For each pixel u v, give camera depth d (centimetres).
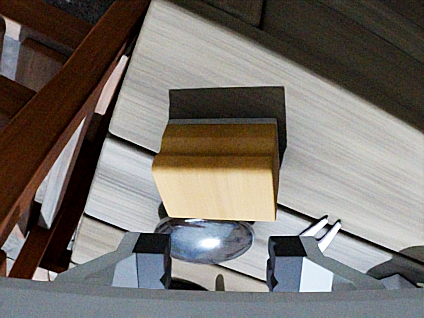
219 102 21.2
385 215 25.7
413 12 38.0
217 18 18.3
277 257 11.2
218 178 19.6
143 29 18.8
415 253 28.4
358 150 22.0
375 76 23.2
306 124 21.3
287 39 21.1
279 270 11.3
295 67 18.9
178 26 18.3
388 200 24.6
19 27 37.2
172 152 21.0
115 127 24.0
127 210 30.4
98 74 36.0
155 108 22.3
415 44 31.1
